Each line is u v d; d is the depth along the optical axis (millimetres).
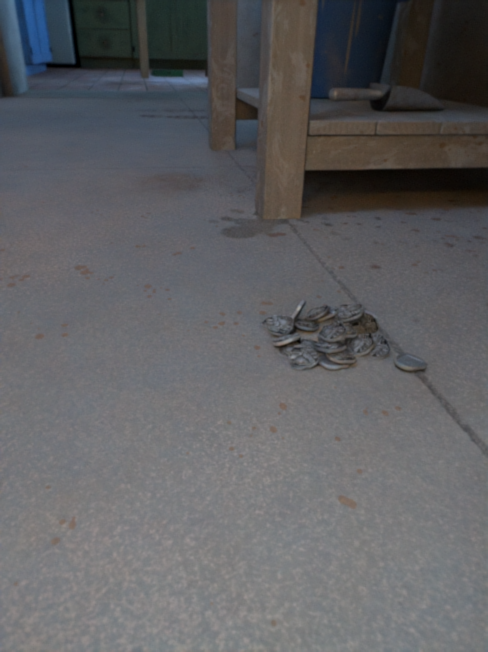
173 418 344
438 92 1274
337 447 323
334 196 876
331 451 319
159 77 3991
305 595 235
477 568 249
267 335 446
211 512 275
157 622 222
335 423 343
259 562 249
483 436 335
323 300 511
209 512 275
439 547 259
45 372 388
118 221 723
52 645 212
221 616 225
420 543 261
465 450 323
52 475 296
